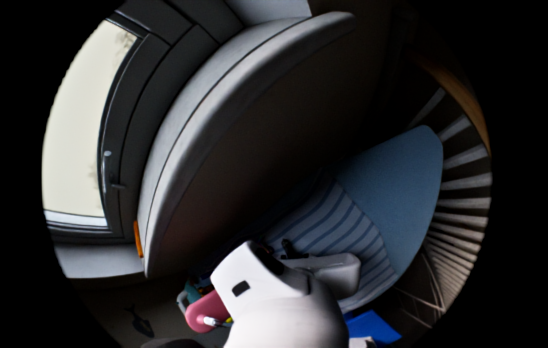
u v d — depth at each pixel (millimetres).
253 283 67
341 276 91
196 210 198
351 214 190
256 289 64
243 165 189
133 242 290
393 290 402
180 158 76
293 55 57
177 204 104
